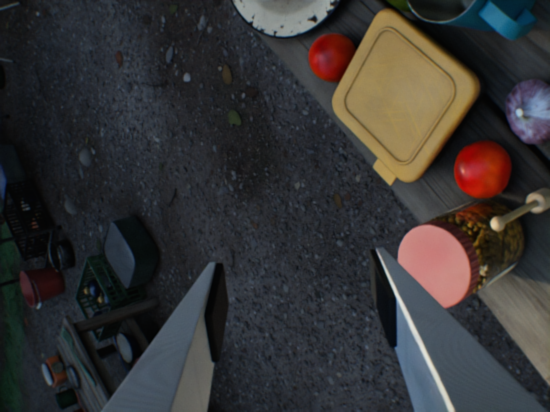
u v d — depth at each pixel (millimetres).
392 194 1591
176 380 105
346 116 623
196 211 2344
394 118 577
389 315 139
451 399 90
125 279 2746
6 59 3644
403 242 514
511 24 422
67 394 2580
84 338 2458
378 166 605
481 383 93
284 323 2064
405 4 538
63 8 2967
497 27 429
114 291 2782
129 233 2619
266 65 1866
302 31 691
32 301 3721
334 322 1866
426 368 107
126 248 2847
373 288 166
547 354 550
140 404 98
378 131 595
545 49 495
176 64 2249
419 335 113
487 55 541
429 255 495
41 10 3211
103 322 2539
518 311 568
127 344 2730
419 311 124
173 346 119
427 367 106
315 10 673
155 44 2329
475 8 435
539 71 504
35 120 3582
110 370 3456
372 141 604
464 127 577
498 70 535
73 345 2442
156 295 2751
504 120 547
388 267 152
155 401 98
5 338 5590
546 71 499
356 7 647
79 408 2613
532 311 556
